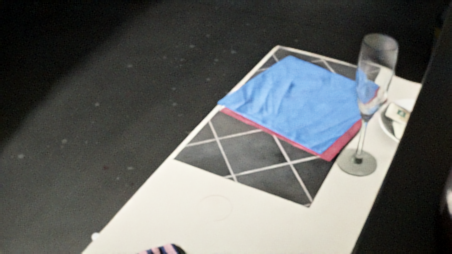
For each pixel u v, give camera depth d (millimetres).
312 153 797
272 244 664
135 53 2823
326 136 823
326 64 1001
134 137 2247
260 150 802
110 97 2490
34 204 1936
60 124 2330
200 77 2613
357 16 3199
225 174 762
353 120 856
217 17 3162
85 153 2168
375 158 790
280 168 771
